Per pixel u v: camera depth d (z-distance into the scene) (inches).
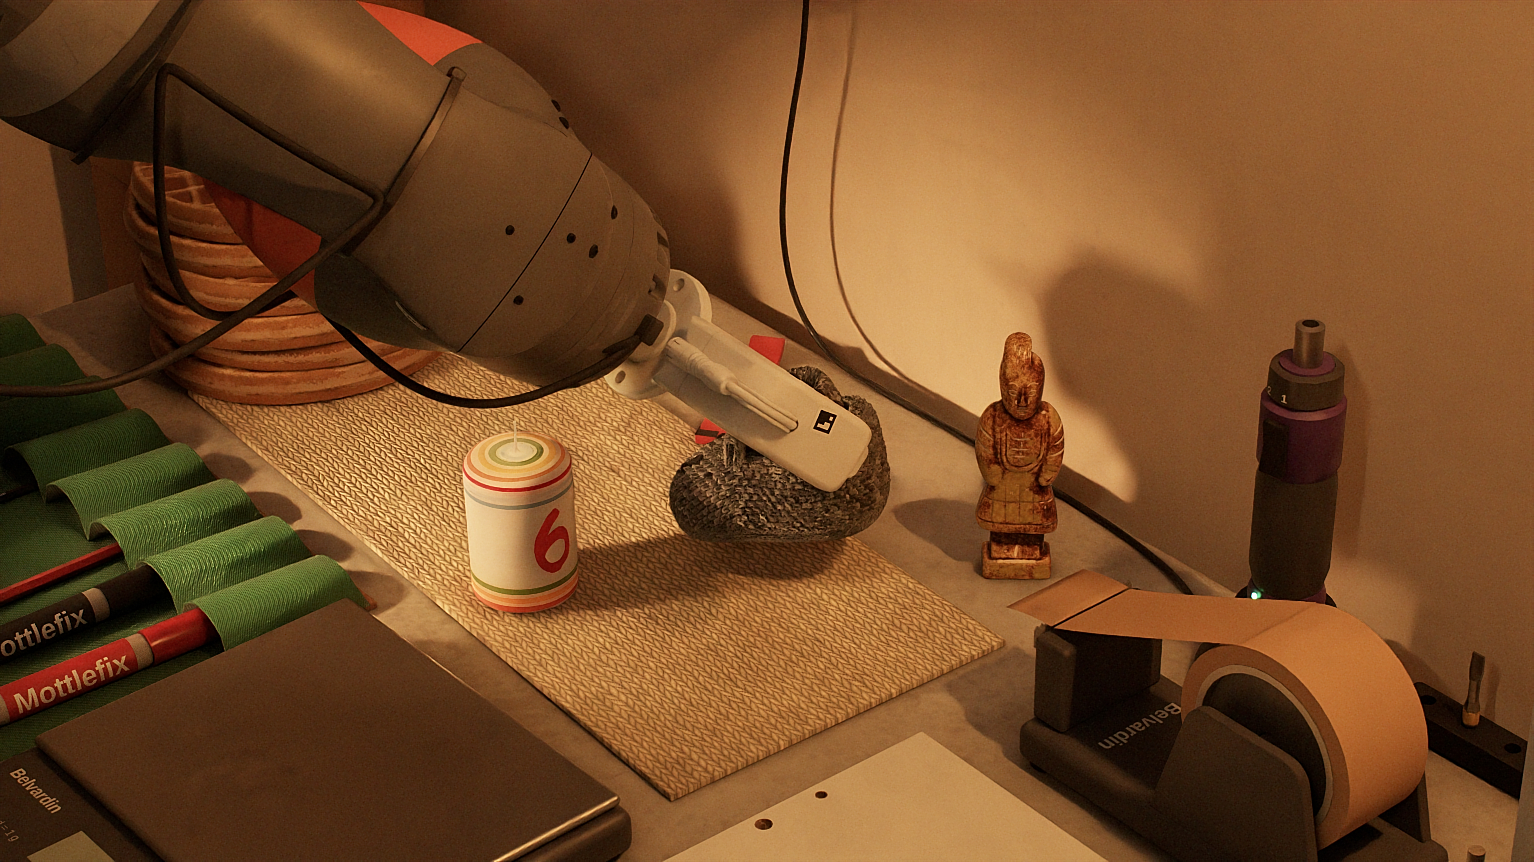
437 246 43.67
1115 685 50.58
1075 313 58.53
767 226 66.20
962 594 55.59
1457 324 50.41
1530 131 47.69
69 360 62.89
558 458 54.05
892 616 54.71
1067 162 57.17
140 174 62.22
